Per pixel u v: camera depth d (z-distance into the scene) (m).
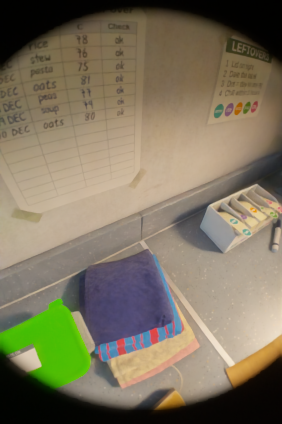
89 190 0.306
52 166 0.243
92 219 0.359
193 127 0.345
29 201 0.257
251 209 0.447
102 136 0.255
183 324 0.311
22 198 0.248
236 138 0.453
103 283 0.344
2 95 0.159
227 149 0.464
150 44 0.205
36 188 0.250
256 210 0.445
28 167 0.225
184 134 0.344
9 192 0.233
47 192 0.264
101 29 0.166
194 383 0.263
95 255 0.403
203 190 0.484
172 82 0.258
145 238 0.478
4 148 0.194
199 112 0.327
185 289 0.388
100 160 0.279
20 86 0.164
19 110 0.179
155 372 0.266
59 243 0.351
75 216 0.329
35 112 0.189
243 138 0.472
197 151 0.400
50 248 0.346
